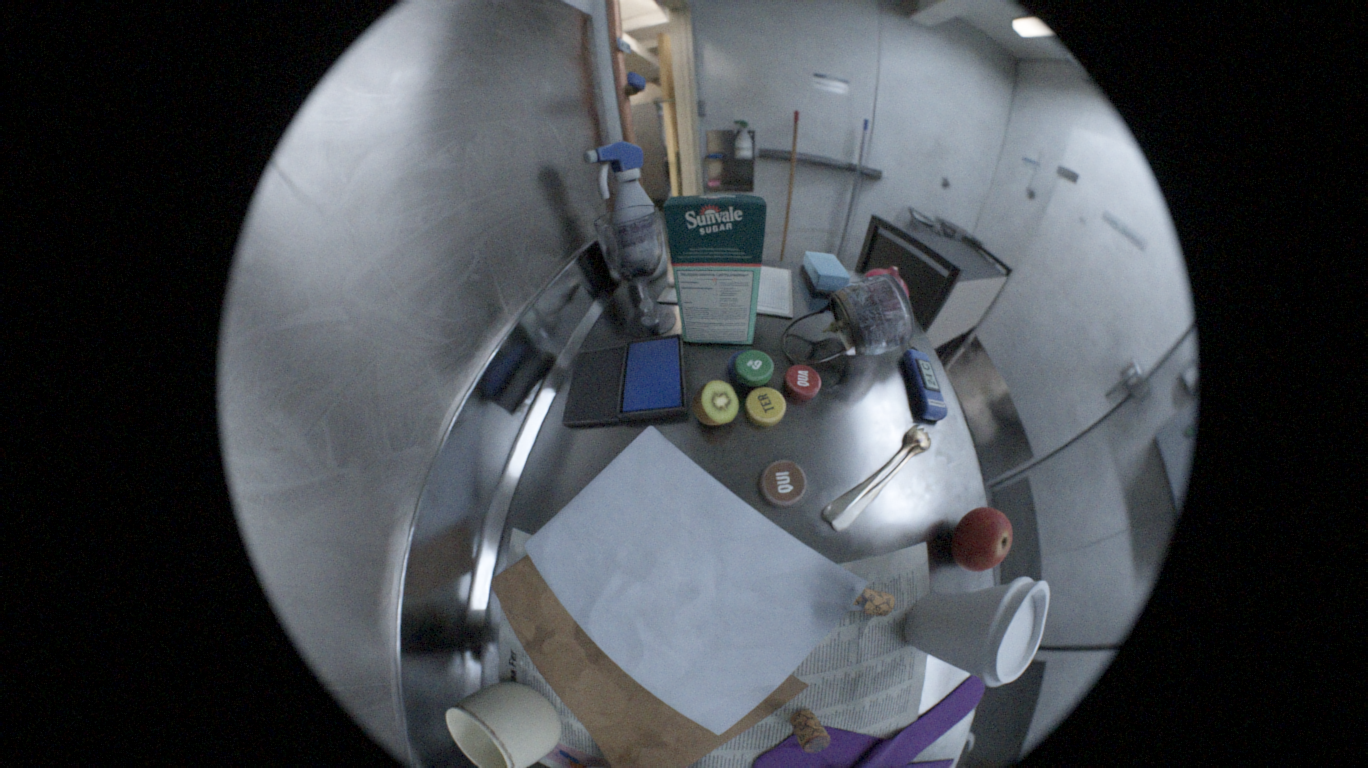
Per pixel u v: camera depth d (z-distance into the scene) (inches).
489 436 7.33
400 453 3.67
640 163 10.67
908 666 2.98
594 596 5.74
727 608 5.63
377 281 2.47
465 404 6.19
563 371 11.68
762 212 6.96
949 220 37.74
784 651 4.51
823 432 9.24
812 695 3.25
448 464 5.26
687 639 4.98
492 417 7.52
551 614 5.11
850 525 6.97
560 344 11.76
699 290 9.77
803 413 9.82
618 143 8.87
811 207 48.61
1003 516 3.86
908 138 26.35
